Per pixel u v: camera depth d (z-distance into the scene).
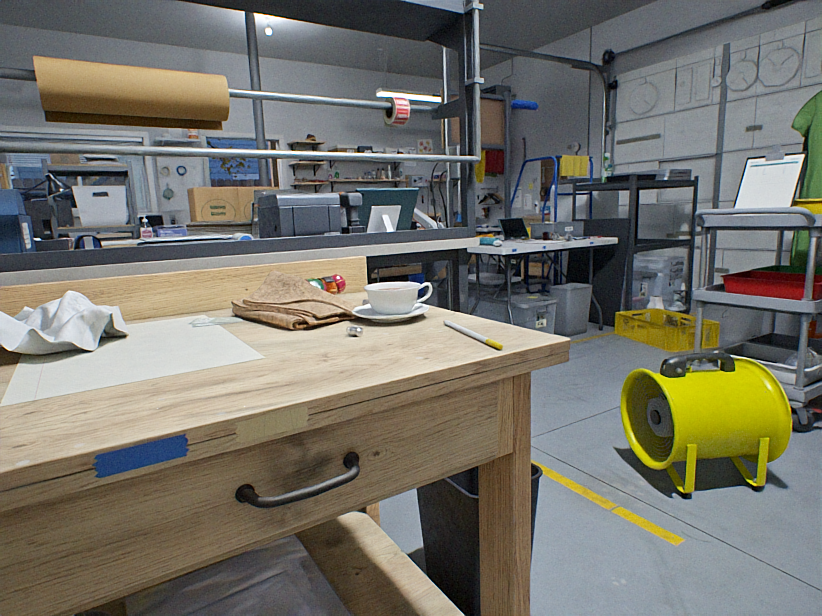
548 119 6.678
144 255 1.255
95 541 0.487
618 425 2.341
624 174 4.640
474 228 1.783
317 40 6.058
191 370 0.673
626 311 4.009
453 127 3.938
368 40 6.126
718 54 4.804
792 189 2.153
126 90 1.304
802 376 2.150
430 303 4.642
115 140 5.880
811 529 1.557
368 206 1.806
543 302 3.713
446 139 3.809
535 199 7.047
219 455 0.538
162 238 1.447
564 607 1.290
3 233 1.147
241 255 1.373
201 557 0.543
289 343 0.800
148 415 0.523
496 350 0.714
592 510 1.695
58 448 0.454
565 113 6.436
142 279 1.041
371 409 0.596
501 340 0.767
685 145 5.170
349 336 0.830
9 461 0.432
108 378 0.653
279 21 5.431
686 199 5.268
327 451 0.605
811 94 4.244
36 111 5.464
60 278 1.168
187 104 1.389
